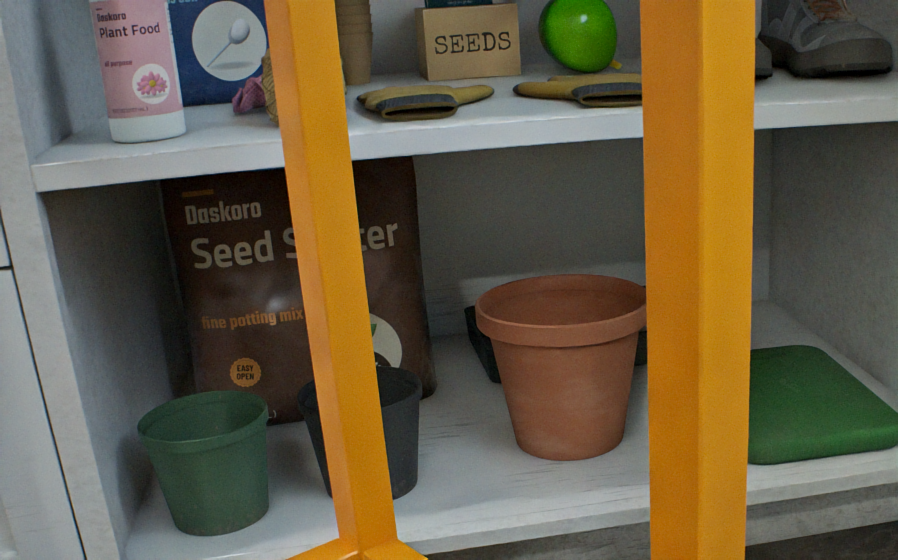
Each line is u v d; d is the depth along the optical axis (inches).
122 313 42.62
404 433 40.33
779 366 50.15
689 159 16.46
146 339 46.74
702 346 17.54
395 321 47.95
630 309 44.88
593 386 42.20
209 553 37.80
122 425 40.42
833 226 53.59
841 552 44.88
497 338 41.47
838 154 51.91
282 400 47.67
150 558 37.57
